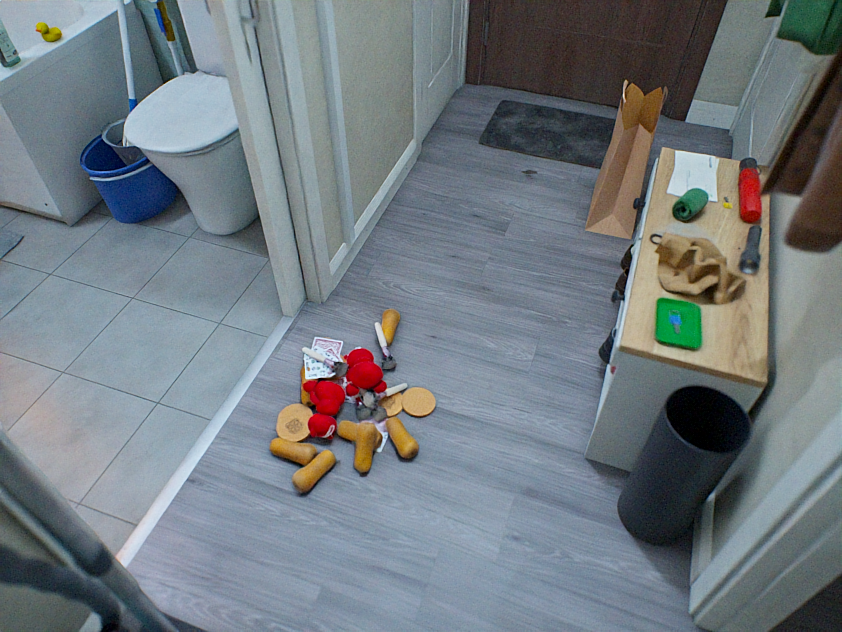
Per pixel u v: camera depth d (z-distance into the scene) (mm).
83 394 1918
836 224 1038
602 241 2380
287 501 1689
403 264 2296
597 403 1897
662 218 1714
